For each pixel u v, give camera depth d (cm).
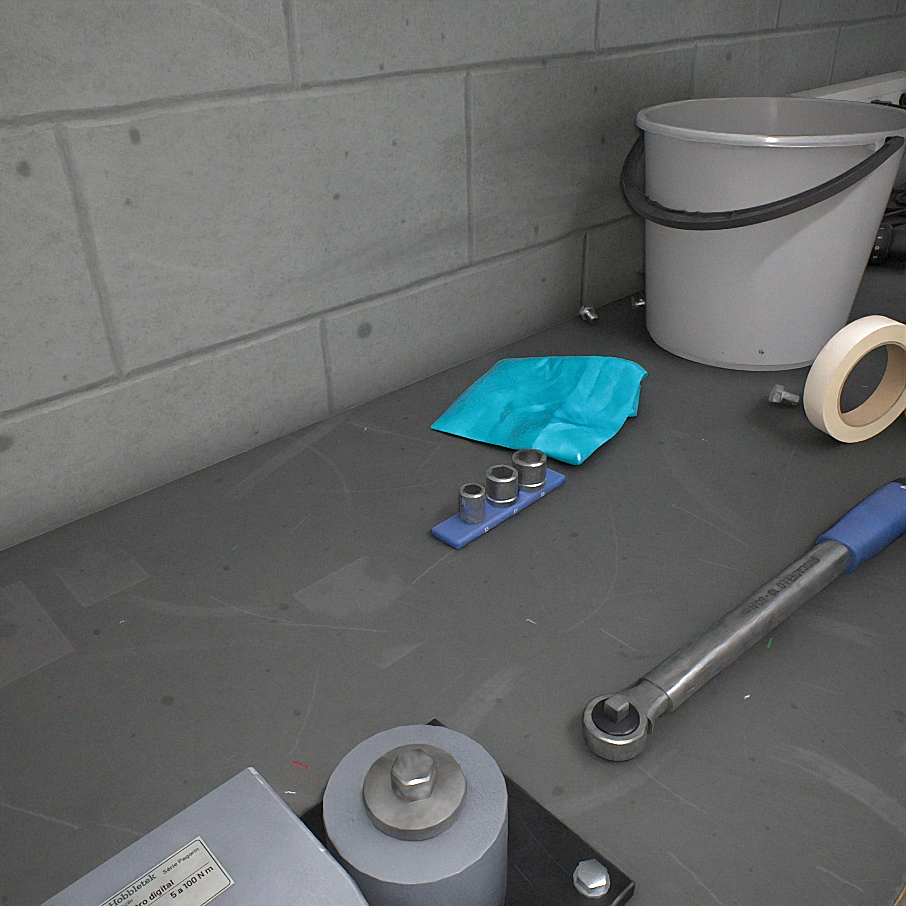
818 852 40.5
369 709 49.2
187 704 49.9
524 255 96.5
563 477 69.9
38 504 66.7
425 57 77.3
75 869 40.7
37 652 54.1
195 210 67.1
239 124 67.1
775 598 53.2
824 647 52.7
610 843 41.2
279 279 74.8
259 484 71.5
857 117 91.6
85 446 67.7
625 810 42.8
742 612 52.0
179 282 68.3
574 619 55.6
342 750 46.6
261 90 67.4
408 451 75.8
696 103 96.6
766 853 40.5
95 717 49.2
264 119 68.5
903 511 60.6
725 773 44.6
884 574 58.8
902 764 44.9
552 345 96.6
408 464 73.8
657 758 45.6
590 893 37.8
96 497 70.0
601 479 70.8
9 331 60.6
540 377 82.9
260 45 66.1
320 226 75.9
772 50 117.5
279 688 50.8
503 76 84.7
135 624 56.3
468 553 62.2
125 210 63.3
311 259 76.4
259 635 55.0
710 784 44.1
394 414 82.3
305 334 78.9
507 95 86.0
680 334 90.9
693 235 84.1
